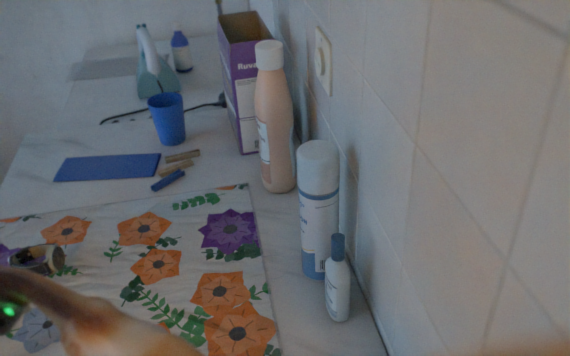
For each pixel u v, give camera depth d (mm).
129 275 776
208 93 1356
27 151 1099
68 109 1322
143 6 1655
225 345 662
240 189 941
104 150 1085
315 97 849
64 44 1677
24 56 1675
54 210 921
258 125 861
